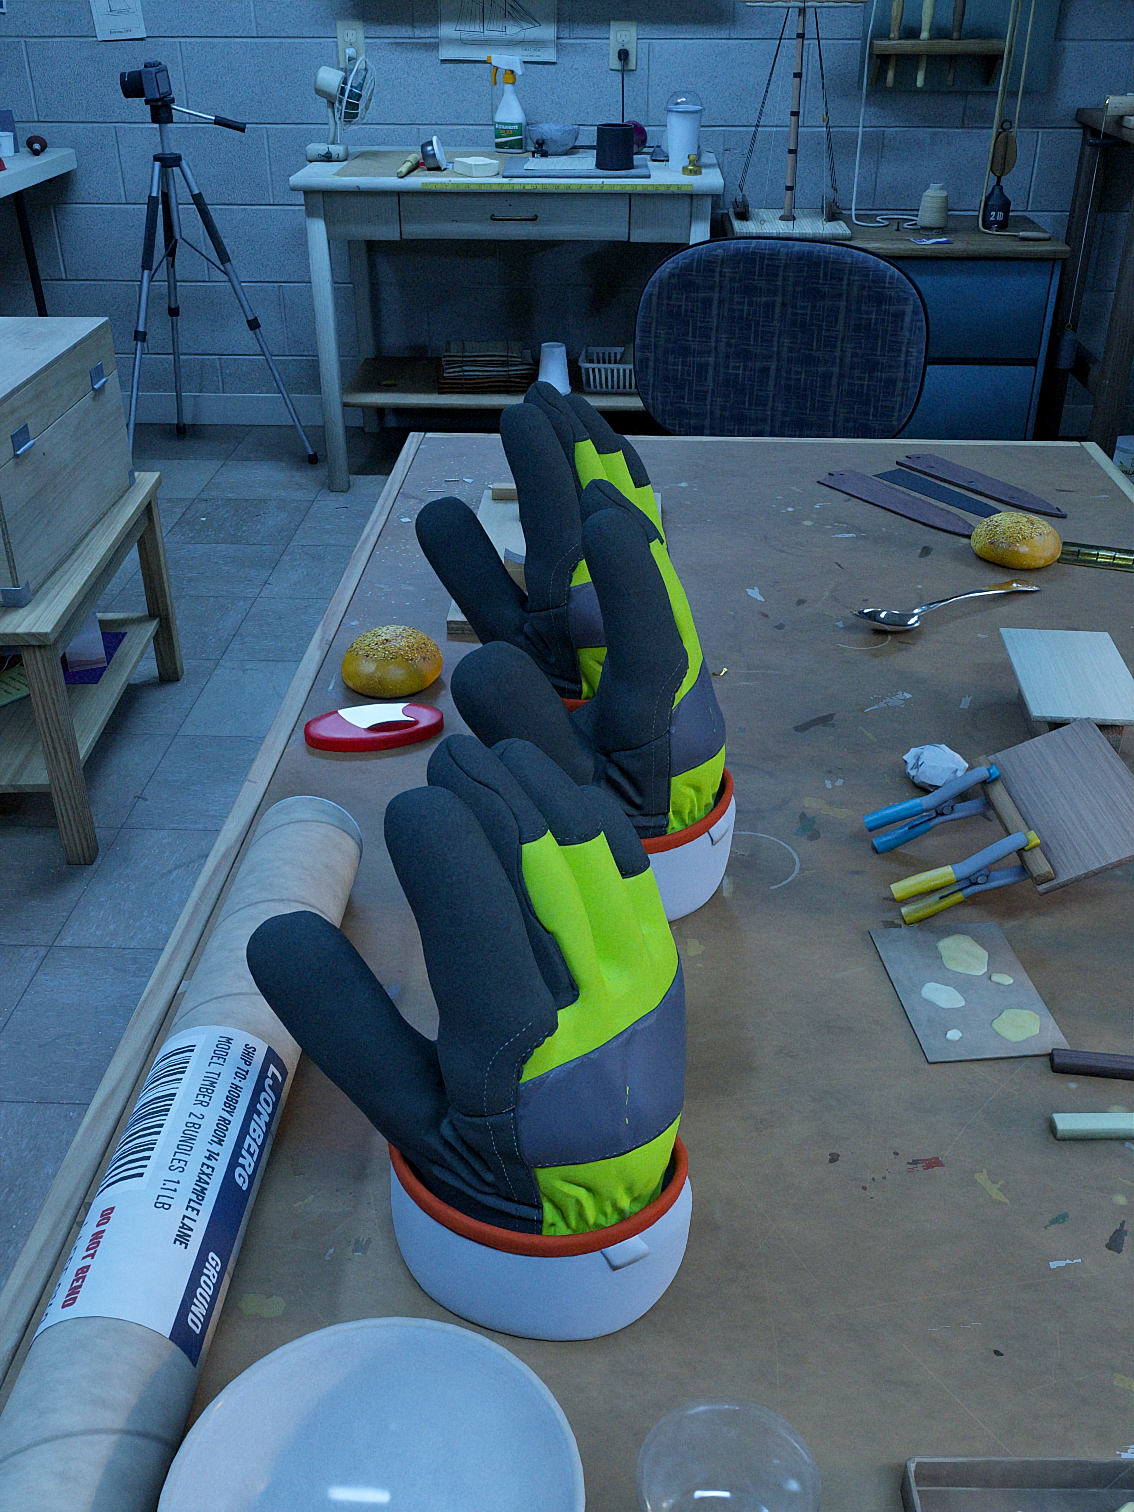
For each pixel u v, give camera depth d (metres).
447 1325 0.480
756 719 0.980
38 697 2.011
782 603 1.152
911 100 3.623
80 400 2.224
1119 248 3.782
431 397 3.604
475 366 3.601
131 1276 0.499
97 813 2.286
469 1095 0.474
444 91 3.660
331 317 3.397
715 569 1.214
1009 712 0.989
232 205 3.828
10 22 3.623
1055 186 3.712
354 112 3.436
